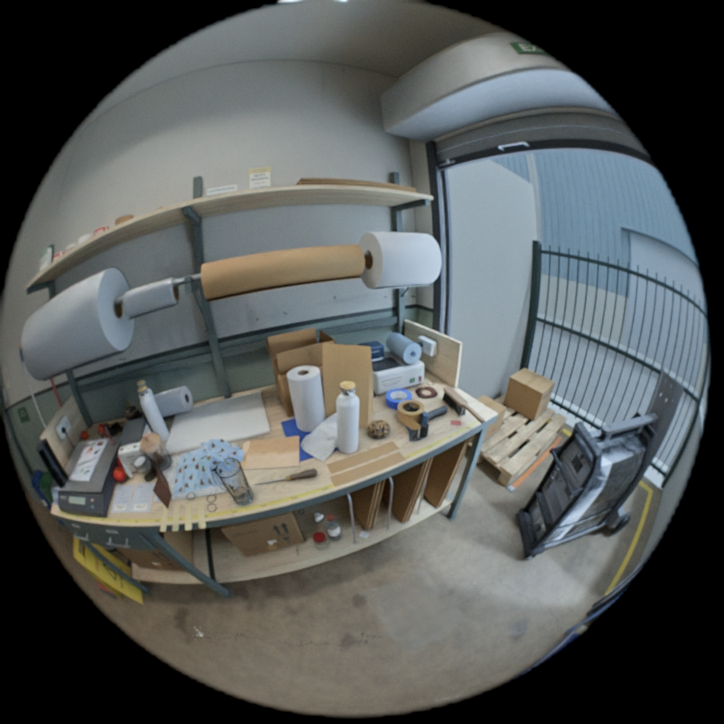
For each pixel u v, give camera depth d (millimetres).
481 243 1655
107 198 600
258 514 618
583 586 439
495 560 947
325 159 1047
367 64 769
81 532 320
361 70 825
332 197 1008
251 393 1249
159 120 543
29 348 293
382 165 1172
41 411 597
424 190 1215
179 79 419
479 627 563
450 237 1251
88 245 498
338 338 1439
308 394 912
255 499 660
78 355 498
